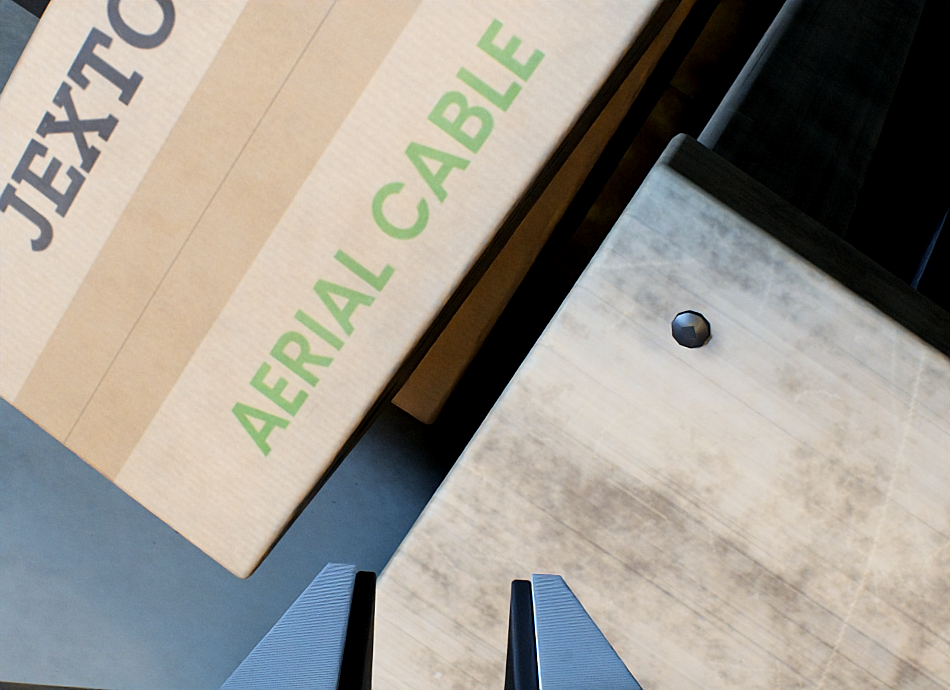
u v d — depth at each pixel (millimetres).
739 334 307
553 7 605
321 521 850
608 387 317
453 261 648
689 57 1074
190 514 720
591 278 311
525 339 1063
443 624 344
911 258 1016
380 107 635
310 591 189
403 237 650
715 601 326
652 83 863
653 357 313
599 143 810
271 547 719
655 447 319
